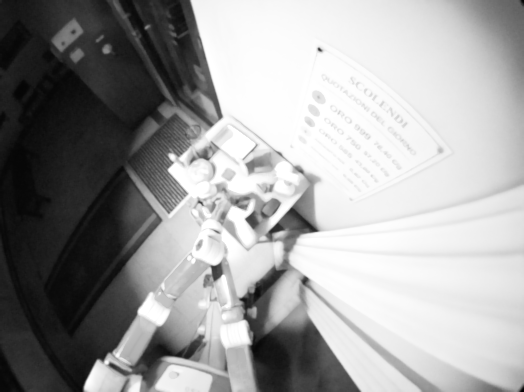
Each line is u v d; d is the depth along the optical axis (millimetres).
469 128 192
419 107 262
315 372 618
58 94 2261
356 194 662
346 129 462
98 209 1706
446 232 138
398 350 320
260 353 1174
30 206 1753
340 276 374
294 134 683
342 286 346
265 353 1123
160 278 1554
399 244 220
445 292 107
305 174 920
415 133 298
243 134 925
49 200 1729
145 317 514
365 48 259
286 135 766
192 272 541
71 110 2092
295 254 849
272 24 353
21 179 1360
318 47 314
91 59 948
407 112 281
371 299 237
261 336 1426
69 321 1393
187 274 539
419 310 139
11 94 1380
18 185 1344
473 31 79
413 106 272
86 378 1185
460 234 118
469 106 168
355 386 399
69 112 2087
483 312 56
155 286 1537
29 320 1286
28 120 2018
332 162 635
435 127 259
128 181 1762
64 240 1635
